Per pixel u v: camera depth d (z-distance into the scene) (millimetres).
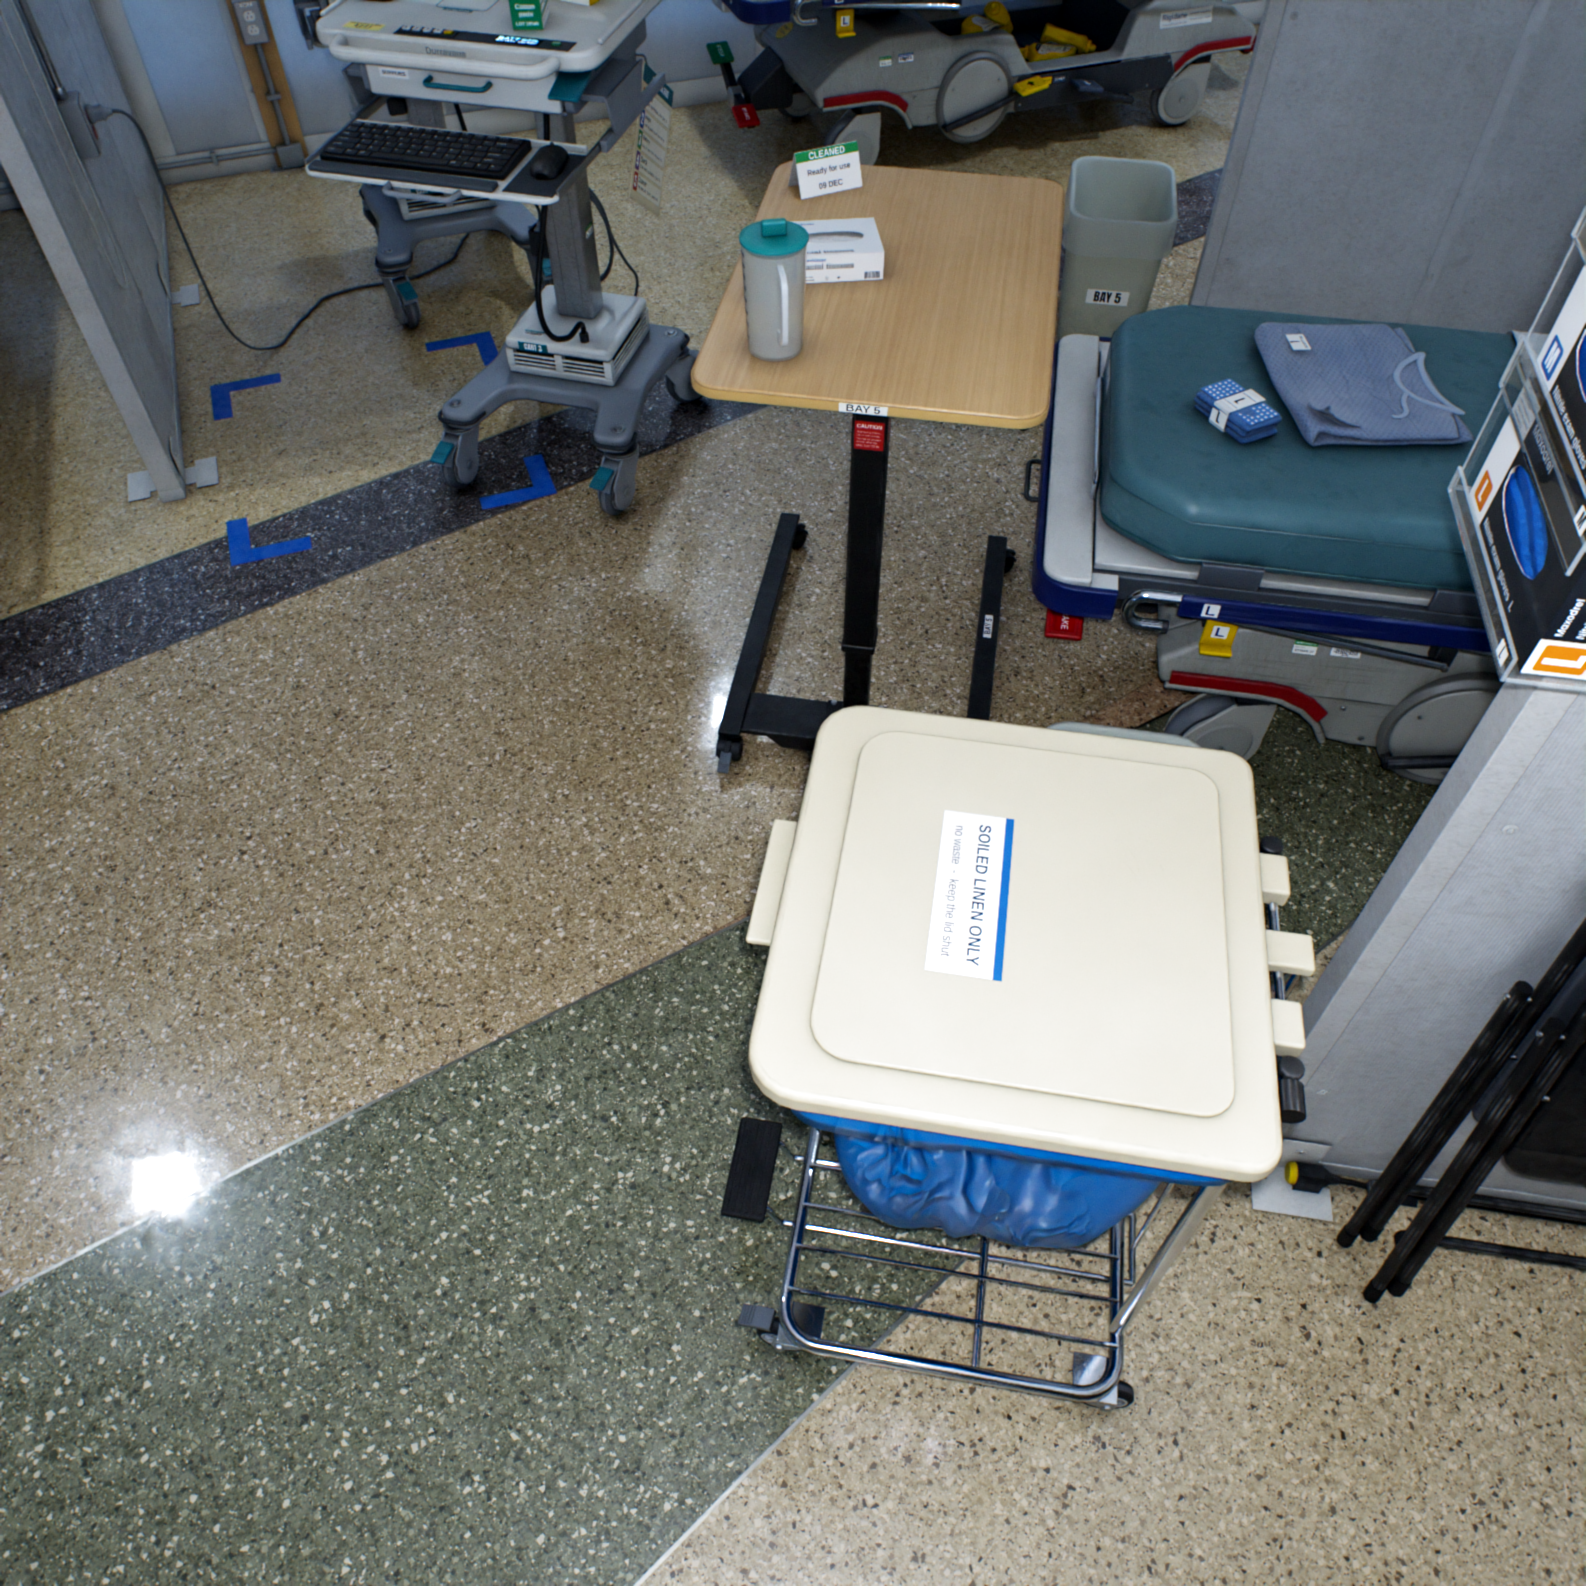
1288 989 1206
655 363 3037
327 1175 1929
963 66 3930
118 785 2437
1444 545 1926
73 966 2172
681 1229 1876
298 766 2469
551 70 2163
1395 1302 1806
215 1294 1813
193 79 3926
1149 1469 1667
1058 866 1197
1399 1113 1763
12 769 2464
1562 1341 1770
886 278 1980
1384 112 2949
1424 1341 1771
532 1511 1635
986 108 4036
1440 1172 1875
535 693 2599
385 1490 1650
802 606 2772
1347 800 2413
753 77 4101
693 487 3050
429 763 2474
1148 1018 1091
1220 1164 1014
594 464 3110
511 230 3488
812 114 4460
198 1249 1855
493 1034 2087
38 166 2454
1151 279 3248
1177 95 4292
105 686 2612
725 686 2612
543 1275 1832
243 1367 1749
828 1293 1692
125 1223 1880
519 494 3031
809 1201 1785
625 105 2364
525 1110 2000
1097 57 4107
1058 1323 1788
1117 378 2200
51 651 2680
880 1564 1596
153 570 2852
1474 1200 1714
